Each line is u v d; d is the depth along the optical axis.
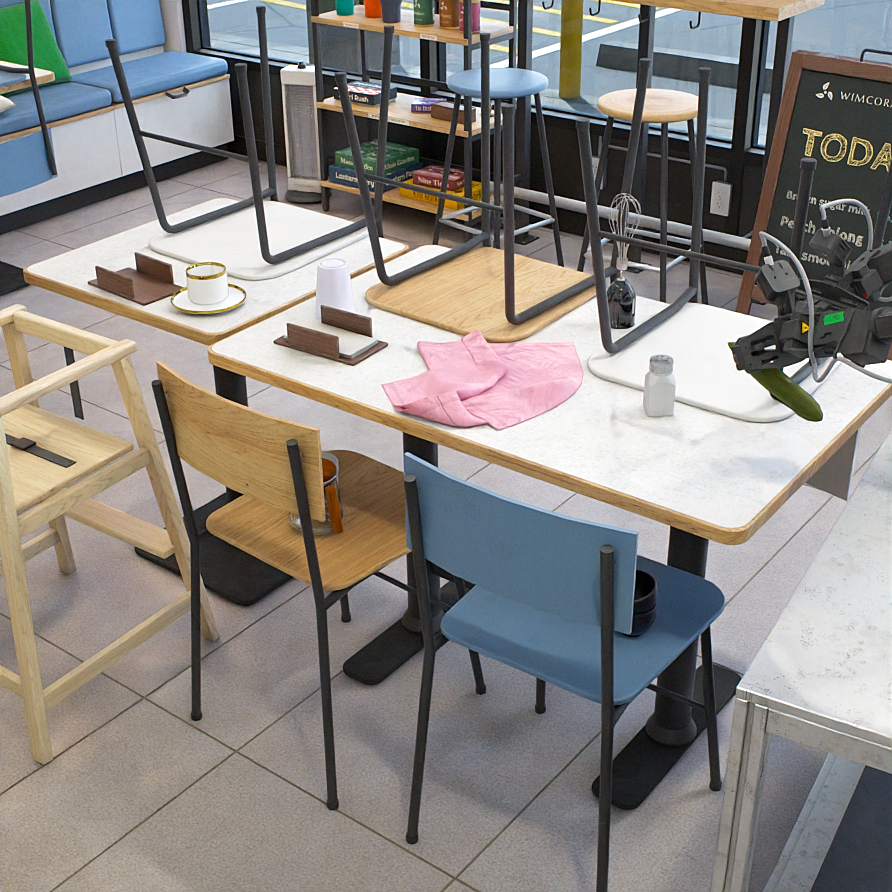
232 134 6.034
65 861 2.357
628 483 2.032
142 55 6.020
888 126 3.814
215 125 5.936
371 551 2.402
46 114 5.185
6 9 5.317
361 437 3.736
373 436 3.740
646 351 2.422
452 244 5.086
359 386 2.336
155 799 2.492
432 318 2.565
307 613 3.007
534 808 2.462
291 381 2.363
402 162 5.285
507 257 2.413
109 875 2.327
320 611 2.295
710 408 2.234
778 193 4.050
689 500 1.986
